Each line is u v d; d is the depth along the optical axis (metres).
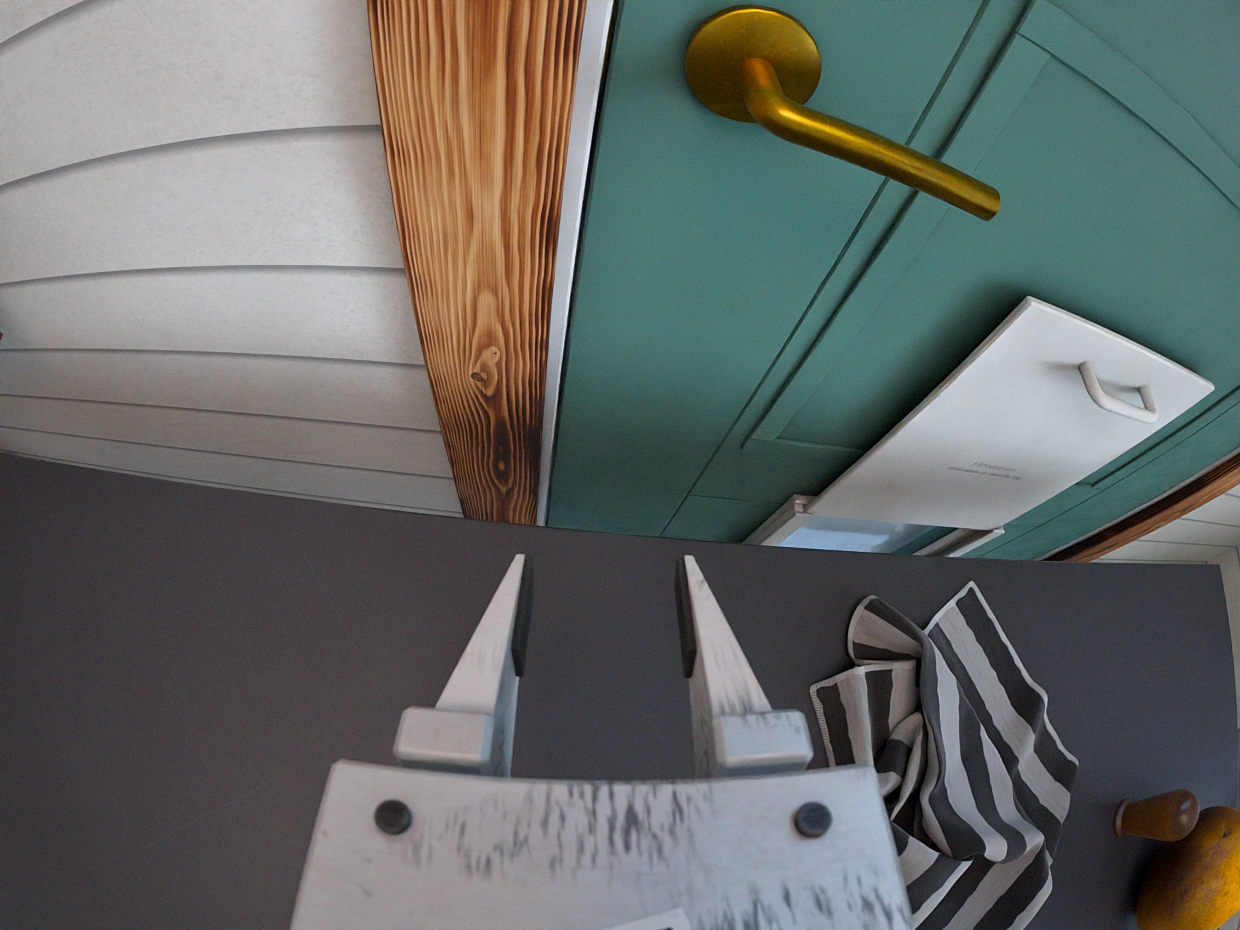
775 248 0.330
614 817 0.079
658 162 0.279
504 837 0.076
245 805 0.235
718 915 0.065
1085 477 0.578
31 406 0.522
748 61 0.208
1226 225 0.211
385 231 0.324
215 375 0.471
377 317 0.402
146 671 0.252
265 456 0.635
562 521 0.783
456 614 0.299
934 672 0.295
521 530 0.324
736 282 0.361
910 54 0.198
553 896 0.068
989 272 0.318
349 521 0.311
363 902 0.064
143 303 0.368
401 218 0.291
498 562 0.315
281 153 0.261
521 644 0.133
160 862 0.207
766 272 0.350
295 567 0.295
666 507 0.719
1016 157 0.235
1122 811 0.278
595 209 0.312
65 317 0.369
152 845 0.210
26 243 0.276
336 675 0.275
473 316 0.371
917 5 0.174
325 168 0.275
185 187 0.271
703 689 0.120
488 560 0.314
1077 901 0.252
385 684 0.278
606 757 0.279
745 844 0.075
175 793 0.228
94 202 0.262
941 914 0.249
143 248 0.312
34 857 0.175
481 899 0.067
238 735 0.251
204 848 0.218
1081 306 0.326
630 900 0.068
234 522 0.299
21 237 0.269
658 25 0.206
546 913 0.066
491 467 0.585
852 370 0.437
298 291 0.372
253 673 0.267
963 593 0.344
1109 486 0.599
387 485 0.696
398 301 0.386
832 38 0.200
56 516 0.274
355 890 0.065
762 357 0.432
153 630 0.263
